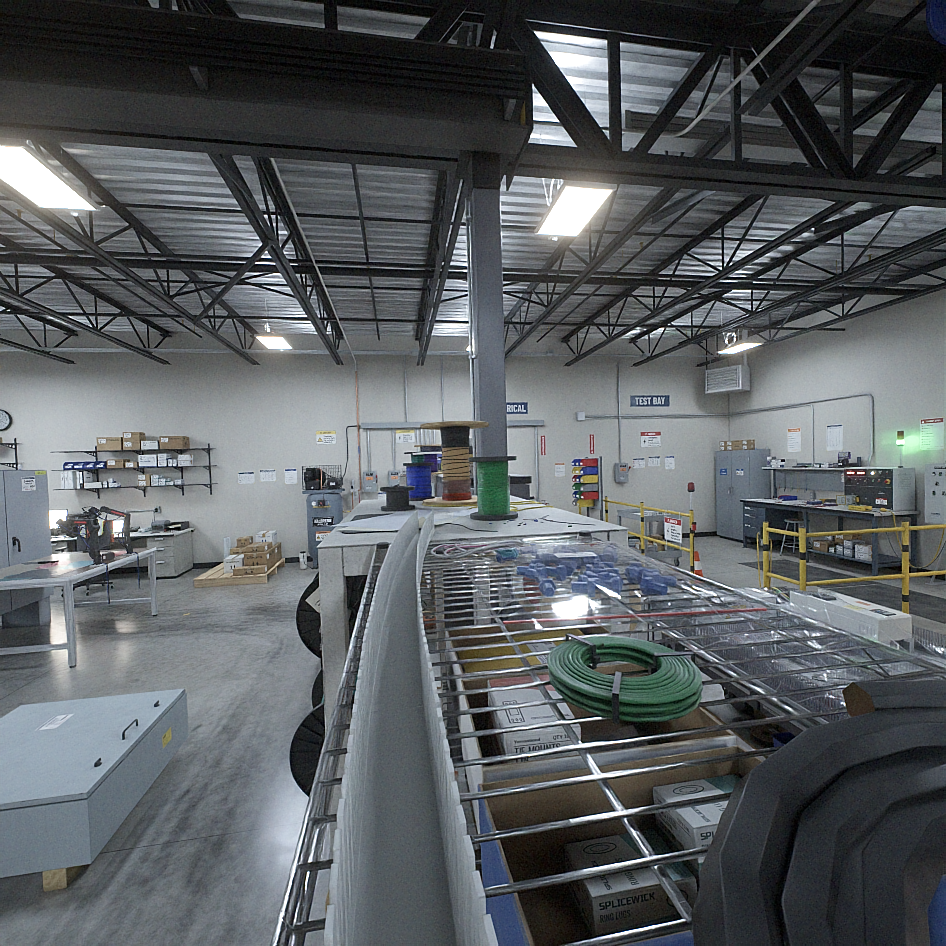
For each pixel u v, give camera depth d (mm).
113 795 2088
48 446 7602
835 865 145
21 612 5213
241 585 6781
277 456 8202
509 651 840
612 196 3916
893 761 189
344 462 8397
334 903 120
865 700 221
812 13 2040
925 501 5808
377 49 1959
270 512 8205
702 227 4828
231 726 3076
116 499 7789
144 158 3510
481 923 116
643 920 394
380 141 2071
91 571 4340
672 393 9449
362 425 8337
